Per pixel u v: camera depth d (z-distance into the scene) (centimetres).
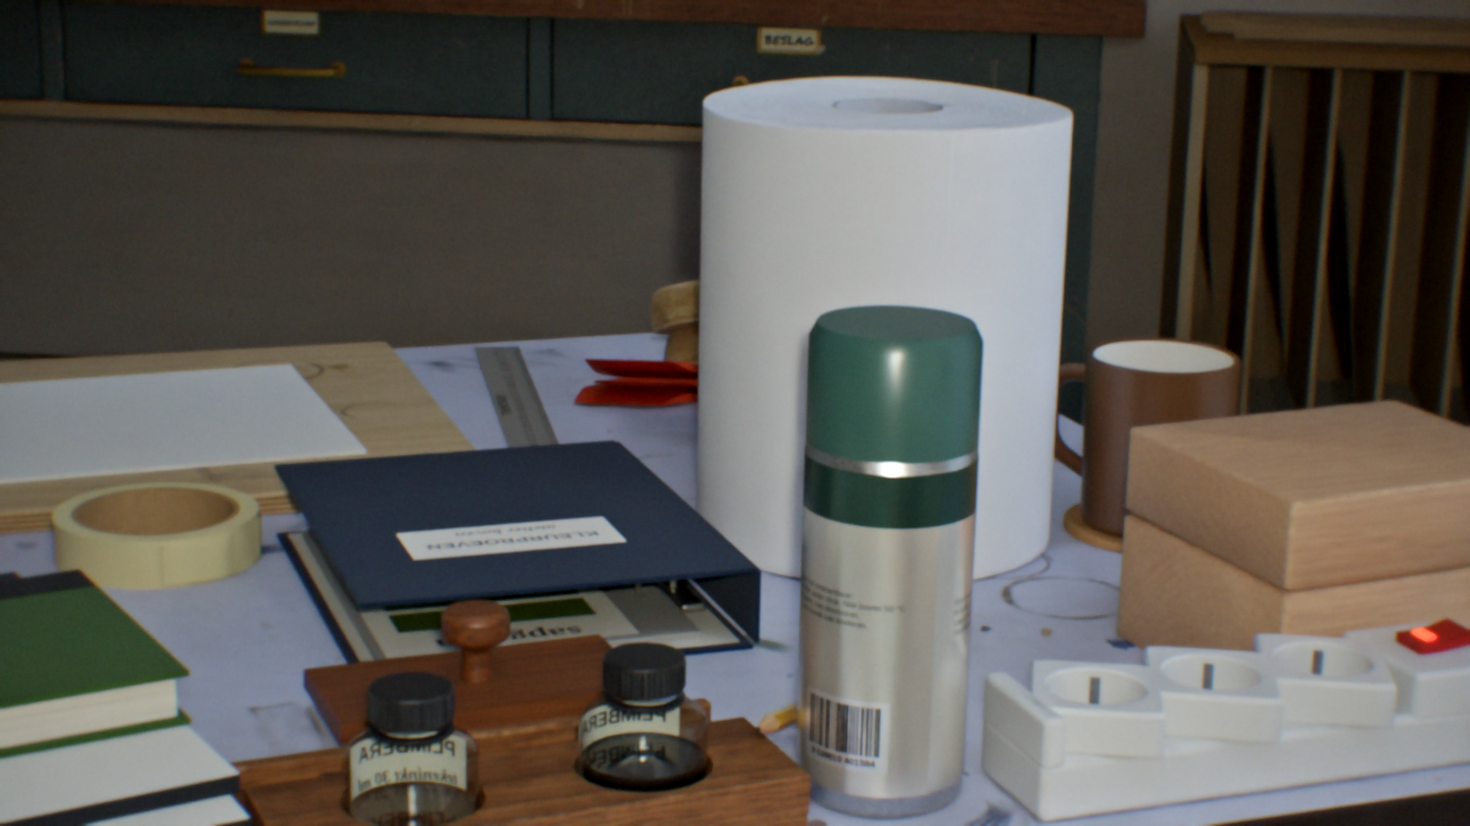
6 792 88.7
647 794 92.0
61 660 95.3
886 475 92.4
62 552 121.8
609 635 113.4
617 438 148.2
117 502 127.3
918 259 118.5
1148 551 113.6
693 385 155.1
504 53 266.5
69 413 145.8
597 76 265.9
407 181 360.5
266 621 116.3
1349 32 307.1
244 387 152.4
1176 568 111.7
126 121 363.5
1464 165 311.5
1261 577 106.0
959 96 129.8
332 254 364.7
